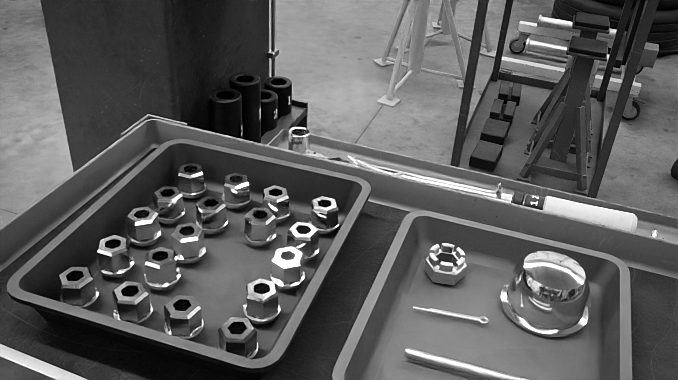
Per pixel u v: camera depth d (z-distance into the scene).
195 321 0.438
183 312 0.432
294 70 3.023
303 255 0.489
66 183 0.548
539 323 0.464
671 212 2.229
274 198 0.544
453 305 0.487
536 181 2.083
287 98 1.562
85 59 1.291
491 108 2.408
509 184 0.798
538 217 0.548
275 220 0.527
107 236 0.516
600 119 2.461
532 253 0.483
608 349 0.443
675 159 2.526
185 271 0.503
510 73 2.886
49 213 0.537
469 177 0.812
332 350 0.447
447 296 0.495
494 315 0.481
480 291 0.502
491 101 2.540
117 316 0.452
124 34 1.228
